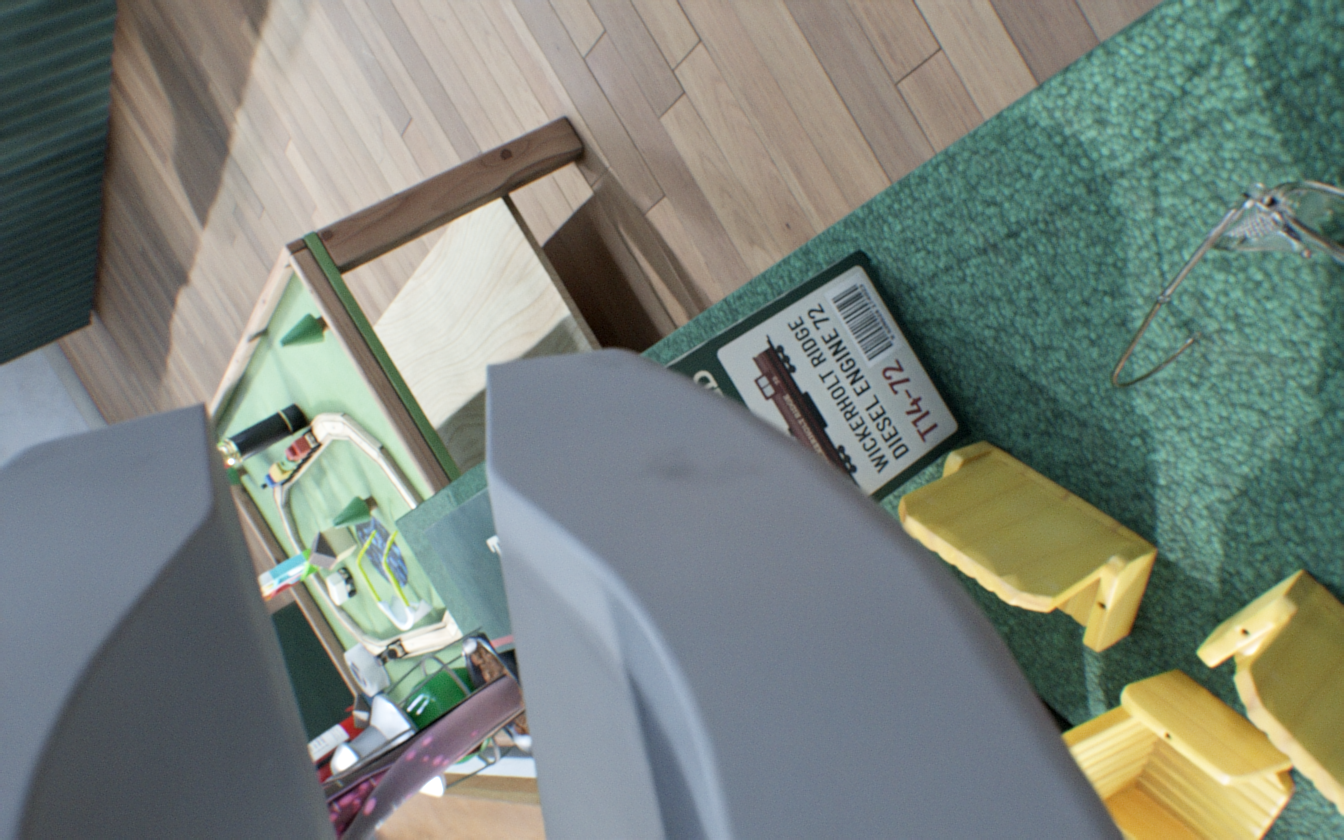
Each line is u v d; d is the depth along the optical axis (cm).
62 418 687.4
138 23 330.6
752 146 165.0
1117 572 60.7
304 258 173.5
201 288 408.1
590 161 196.3
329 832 12.6
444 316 232.6
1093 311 58.7
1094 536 62.7
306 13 249.4
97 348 605.7
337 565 248.7
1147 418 59.3
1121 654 68.4
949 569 76.4
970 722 6.1
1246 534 58.1
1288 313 51.1
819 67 148.8
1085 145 54.7
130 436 10.2
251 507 278.7
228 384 234.7
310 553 231.9
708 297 189.3
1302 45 45.7
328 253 175.4
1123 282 56.6
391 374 175.0
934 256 64.9
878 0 137.2
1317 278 49.5
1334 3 44.1
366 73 241.7
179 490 9.0
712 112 168.0
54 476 9.6
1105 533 63.1
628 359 10.7
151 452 9.8
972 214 61.6
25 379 684.1
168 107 345.0
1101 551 61.7
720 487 8.3
